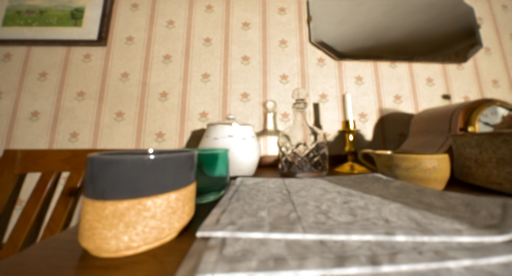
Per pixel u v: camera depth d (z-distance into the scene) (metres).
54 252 0.100
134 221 0.097
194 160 0.137
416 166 0.224
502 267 0.080
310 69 0.529
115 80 0.496
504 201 0.112
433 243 0.097
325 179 0.247
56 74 0.491
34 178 0.446
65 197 0.387
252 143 0.301
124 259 0.095
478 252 0.088
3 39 0.480
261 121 0.497
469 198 0.135
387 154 0.249
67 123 0.472
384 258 0.085
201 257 0.091
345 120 0.390
